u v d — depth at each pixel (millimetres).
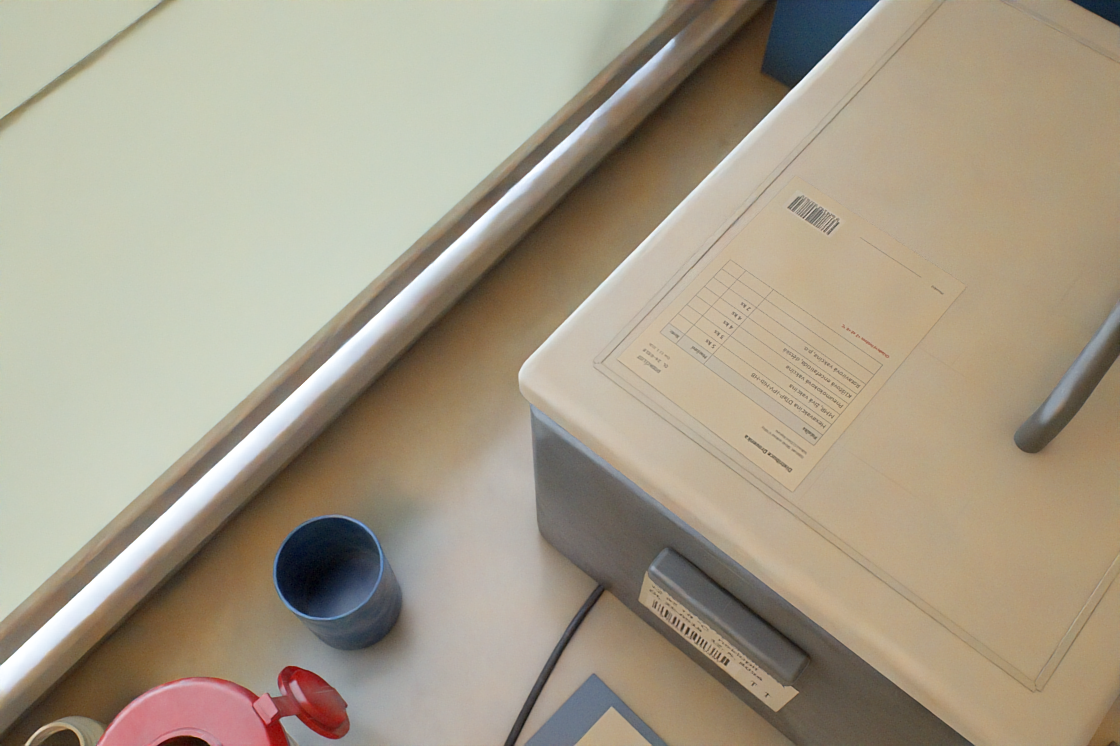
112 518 619
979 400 515
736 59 931
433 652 707
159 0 420
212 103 476
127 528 622
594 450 526
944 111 594
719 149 888
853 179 574
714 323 536
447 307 815
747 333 533
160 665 706
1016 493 494
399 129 607
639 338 532
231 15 453
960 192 569
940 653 462
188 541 660
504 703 692
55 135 419
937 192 570
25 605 598
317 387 693
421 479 762
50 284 466
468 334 814
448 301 745
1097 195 567
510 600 722
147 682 701
